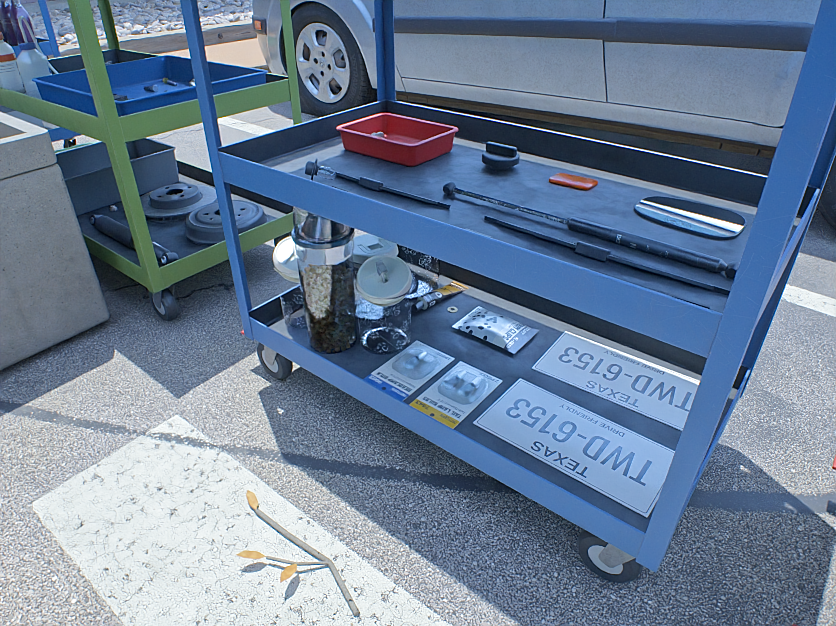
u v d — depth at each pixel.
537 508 0.982
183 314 1.496
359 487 1.022
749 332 0.530
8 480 1.029
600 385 1.050
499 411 0.995
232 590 0.856
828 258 1.748
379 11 1.175
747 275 0.509
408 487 1.022
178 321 1.469
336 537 0.936
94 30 1.046
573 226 0.808
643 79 1.967
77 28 1.034
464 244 0.711
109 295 1.579
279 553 0.910
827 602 0.826
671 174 0.957
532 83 2.239
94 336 1.414
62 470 1.051
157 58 1.647
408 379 1.069
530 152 1.107
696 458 0.626
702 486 1.016
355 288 1.198
